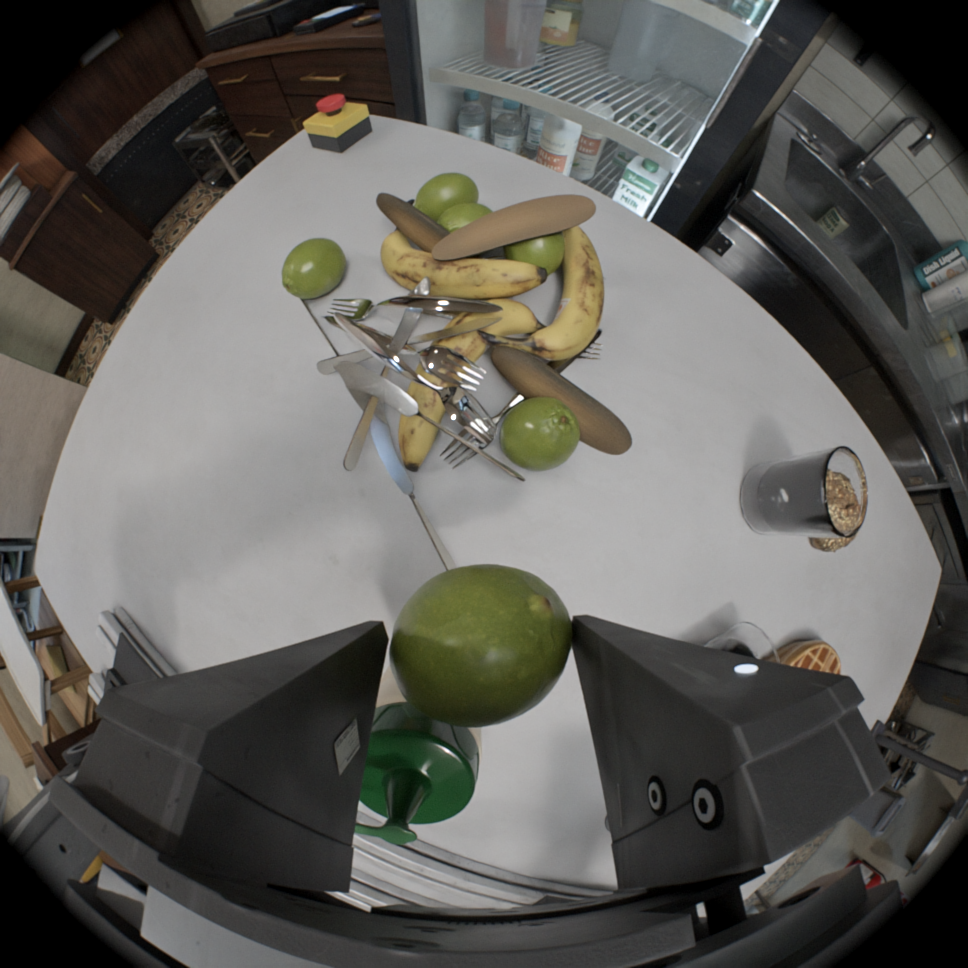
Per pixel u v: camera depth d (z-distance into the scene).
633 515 0.328
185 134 0.903
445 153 0.356
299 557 0.315
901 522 0.344
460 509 0.323
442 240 0.280
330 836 0.052
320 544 0.316
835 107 0.218
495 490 0.325
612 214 0.355
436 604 0.107
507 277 0.279
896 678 0.324
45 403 0.865
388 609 0.314
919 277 0.337
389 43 0.287
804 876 0.917
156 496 0.312
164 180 1.034
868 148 0.242
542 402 0.268
